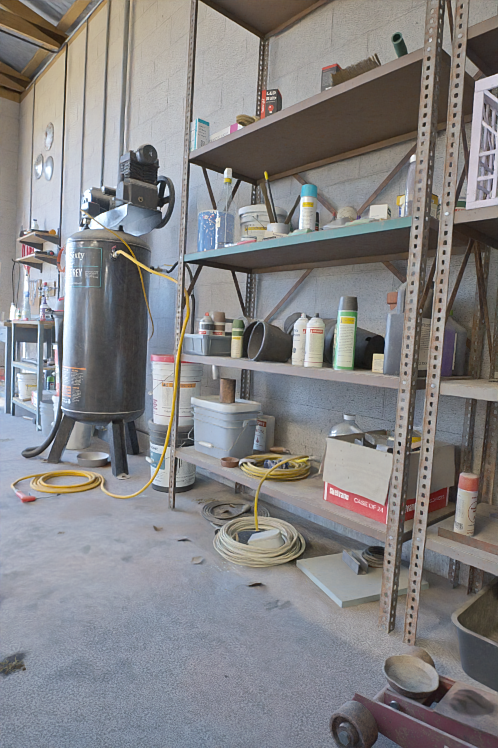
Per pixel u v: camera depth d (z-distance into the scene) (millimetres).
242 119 1802
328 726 1024
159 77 3216
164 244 3186
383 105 1598
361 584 1615
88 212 2688
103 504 2290
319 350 1646
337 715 964
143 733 979
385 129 1777
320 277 2170
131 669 1169
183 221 2155
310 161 2143
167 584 1587
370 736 932
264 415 2372
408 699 971
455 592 1632
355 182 2016
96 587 1541
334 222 1563
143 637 1299
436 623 1439
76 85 4332
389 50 1879
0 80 5419
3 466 2807
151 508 2276
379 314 1937
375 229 1396
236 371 2631
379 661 1251
